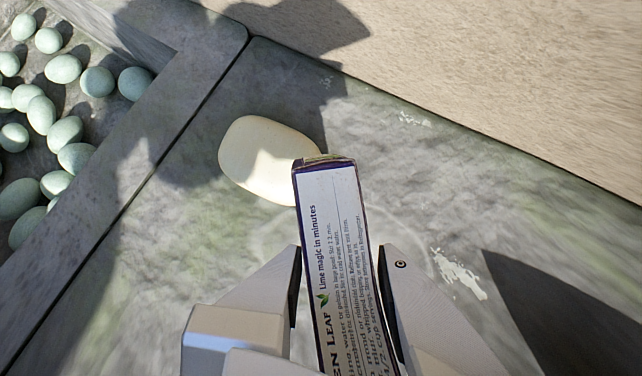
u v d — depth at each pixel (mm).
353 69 325
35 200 522
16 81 737
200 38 393
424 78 269
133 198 302
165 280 246
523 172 242
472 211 235
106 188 305
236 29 390
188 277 246
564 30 159
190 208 282
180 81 362
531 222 225
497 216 229
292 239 254
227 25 396
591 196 231
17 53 792
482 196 239
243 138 275
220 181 292
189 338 95
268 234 259
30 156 609
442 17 209
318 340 112
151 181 304
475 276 213
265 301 109
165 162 312
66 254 270
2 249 514
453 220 235
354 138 292
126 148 327
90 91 623
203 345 94
